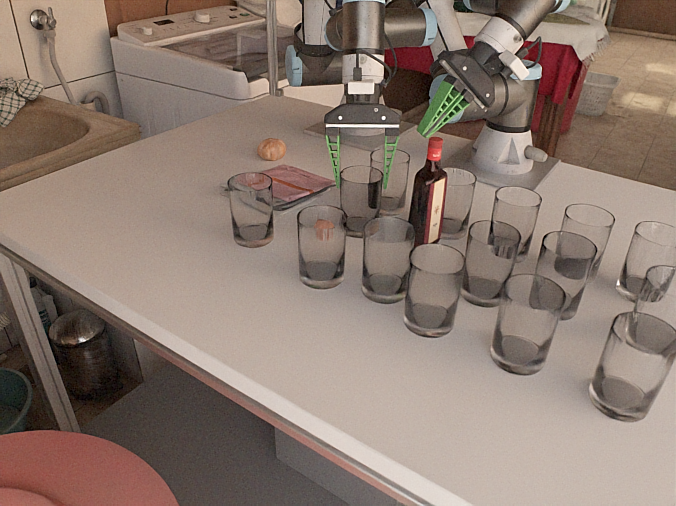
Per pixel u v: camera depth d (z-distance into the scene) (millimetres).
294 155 1173
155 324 693
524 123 1053
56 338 1592
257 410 654
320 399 592
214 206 967
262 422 1373
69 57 1757
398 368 635
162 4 2003
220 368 642
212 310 719
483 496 494
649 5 7348
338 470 1148
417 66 3140
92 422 1356
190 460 1271
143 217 929
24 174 1189
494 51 799
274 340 672
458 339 680
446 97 817
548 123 2953
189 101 1711
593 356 656
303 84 1183
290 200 949
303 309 725
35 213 934
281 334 681
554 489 501
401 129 1296
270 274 792
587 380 622
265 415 649
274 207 942
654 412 581
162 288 757
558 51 2682
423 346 668
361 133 1248
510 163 1079
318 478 1212
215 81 1610
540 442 547
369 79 776
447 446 542
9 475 778
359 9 780
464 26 2869
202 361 660
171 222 916
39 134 1576
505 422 569
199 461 1269
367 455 545
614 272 814
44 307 1859
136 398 1428
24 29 1607
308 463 1208
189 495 1193
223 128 1309
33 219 916
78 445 840
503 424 566
